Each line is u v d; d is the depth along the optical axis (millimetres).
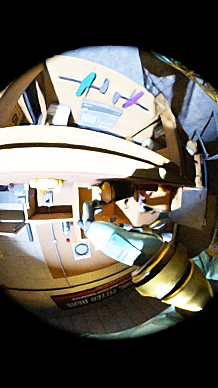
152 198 796
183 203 1418
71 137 168
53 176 145
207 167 1455
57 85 233
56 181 179
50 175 132
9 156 81
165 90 358
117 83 276
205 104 294
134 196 479
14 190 264
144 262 65
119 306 1022
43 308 457
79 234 322
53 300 583
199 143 959
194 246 1705
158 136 670
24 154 95
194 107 398
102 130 895
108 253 81
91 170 151
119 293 1192
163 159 340
